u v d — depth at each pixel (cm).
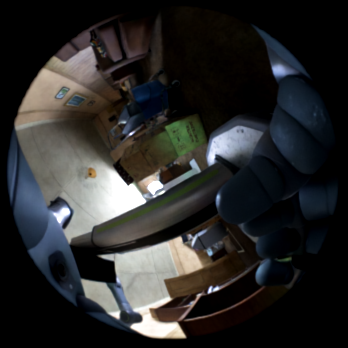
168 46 28.1
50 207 5.8
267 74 8.3
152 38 24.0
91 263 21.0
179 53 30.3
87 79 81.0
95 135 319.0
